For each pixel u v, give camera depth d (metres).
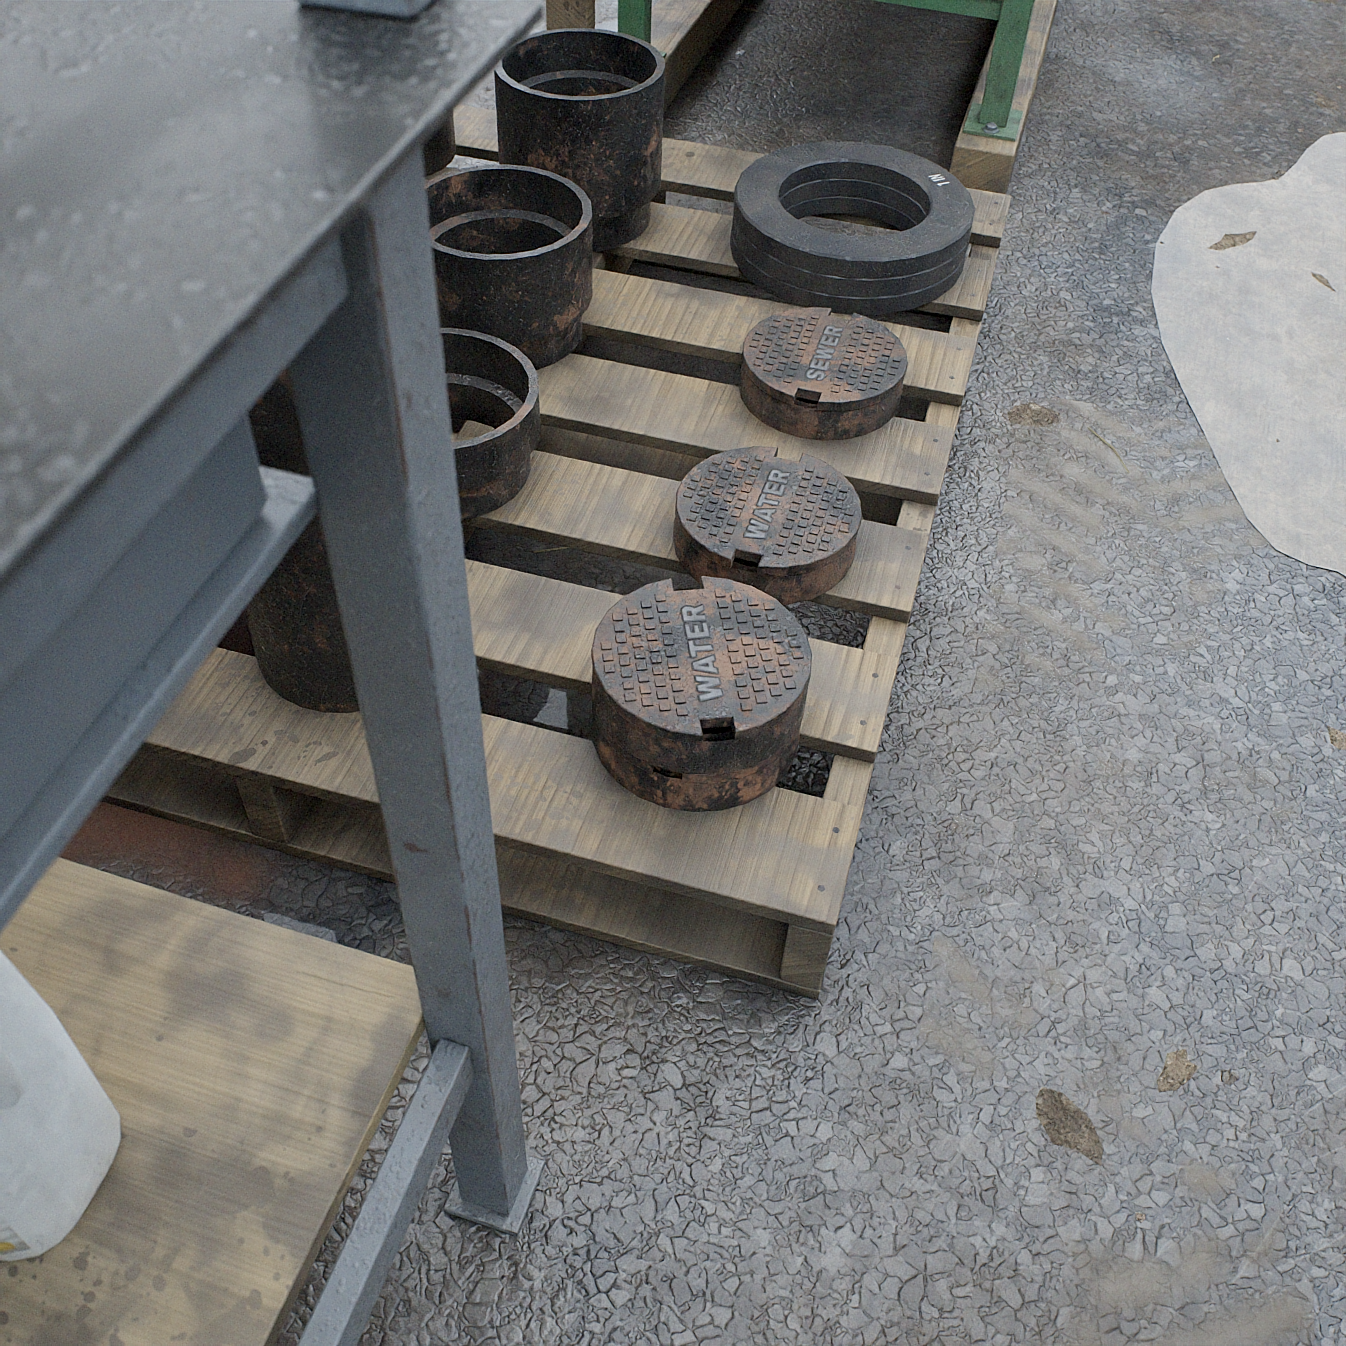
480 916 0.706
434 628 0.531
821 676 1.219
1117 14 2.597
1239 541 1.544
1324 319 1.868
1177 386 1.748
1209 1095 1.081
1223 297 1.897
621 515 1.363
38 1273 0.680
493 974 0.764
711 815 1.109
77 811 0.395
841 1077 1.085
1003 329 1.827
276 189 0.321
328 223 0.313
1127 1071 1.095
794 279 1.613
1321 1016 1.131
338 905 1.183
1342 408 1.725
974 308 1.639
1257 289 1.915
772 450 1.359
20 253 0.300
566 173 1.614
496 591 1.283
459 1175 0.963
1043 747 1.327
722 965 1.135
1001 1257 0.990
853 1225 1.005
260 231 0.308
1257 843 1.254
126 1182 0.715
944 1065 1.095
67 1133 0.663
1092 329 1.833
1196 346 1.810
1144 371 1.769
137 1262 0.687
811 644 1.246
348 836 1.214
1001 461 1.632
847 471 1.420
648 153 1.641
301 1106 0.748
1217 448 1.659
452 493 0.514
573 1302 0.962
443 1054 0.791
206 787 1.247
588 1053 1.094
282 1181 0.719
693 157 1.881
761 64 2.379
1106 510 1.575
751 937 1.153
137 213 0.313
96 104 0.351
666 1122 1.056
